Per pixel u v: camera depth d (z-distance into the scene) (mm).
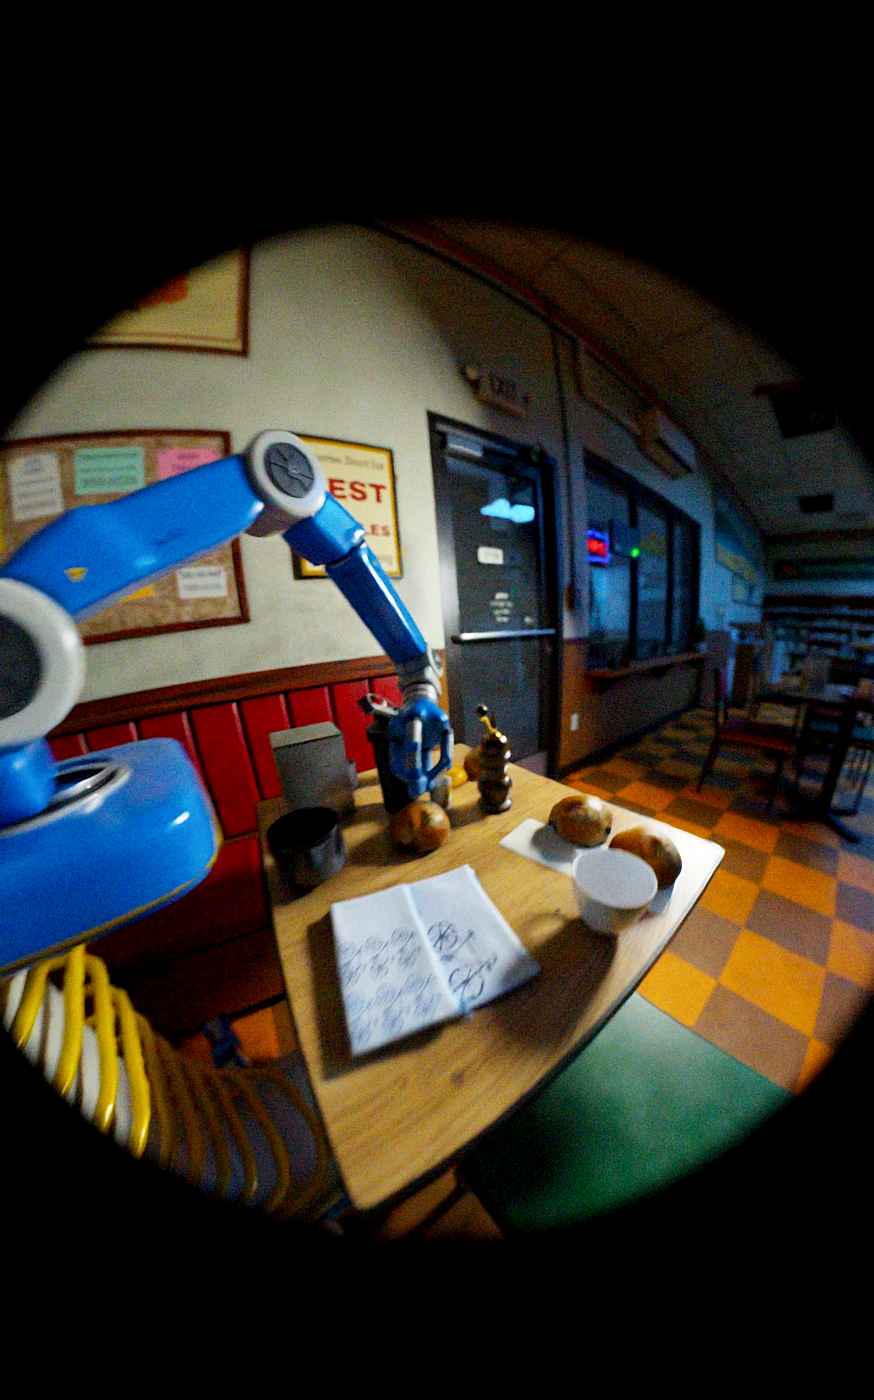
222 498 241
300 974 293
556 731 2104
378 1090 190
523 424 1451
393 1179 132
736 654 3449
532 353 1376
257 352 794
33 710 147
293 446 276
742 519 4133
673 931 294
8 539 572
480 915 348
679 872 344
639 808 1764
